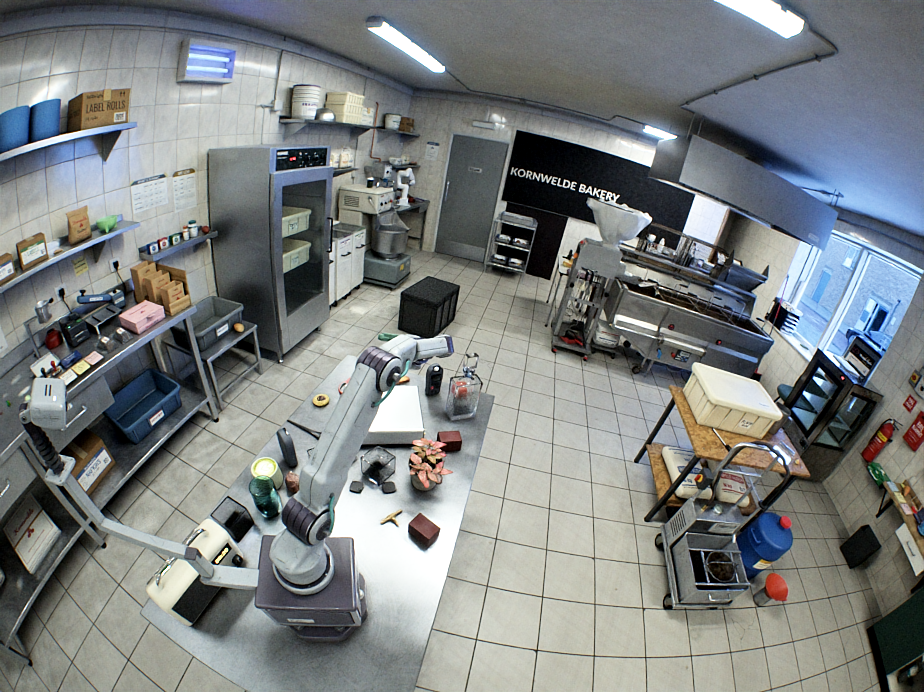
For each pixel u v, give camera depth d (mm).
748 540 1690
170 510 1372
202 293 2265
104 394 1048
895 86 489
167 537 1239
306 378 2629
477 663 1218
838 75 725
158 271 1470
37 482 816
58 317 1016
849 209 2638
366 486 994
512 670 1208
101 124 807
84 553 873
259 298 2358
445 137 4993
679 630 1414
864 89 672
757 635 1326
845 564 1705
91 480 1023
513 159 5006
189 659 801
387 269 4149
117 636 667
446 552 869
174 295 1455
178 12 947
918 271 1810
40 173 640
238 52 1618
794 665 1083
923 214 1234
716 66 1336
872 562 1572
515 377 3252
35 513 665
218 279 2341
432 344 709
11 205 517
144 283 1429
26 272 653
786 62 904
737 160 2433
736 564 1513
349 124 3084
